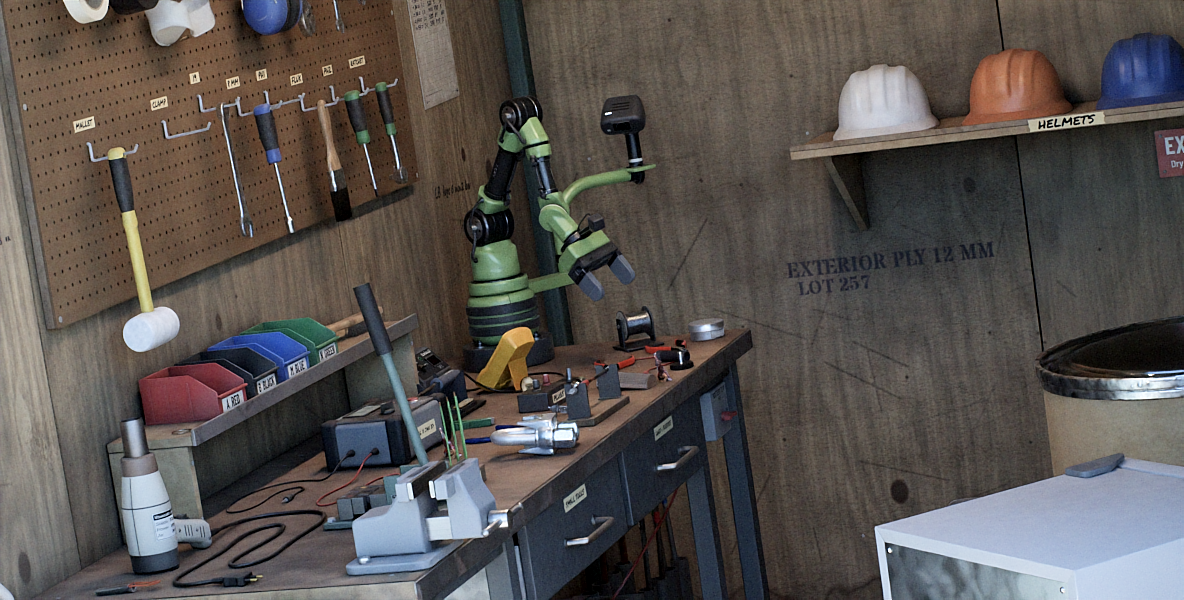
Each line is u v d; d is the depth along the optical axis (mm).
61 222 4697
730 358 5901
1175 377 4845
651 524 6928
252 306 5384
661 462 5478
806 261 6716
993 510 4342
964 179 6580
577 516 5014
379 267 5961
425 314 6168
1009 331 6608
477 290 5995
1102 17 6431
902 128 6328
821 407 6763
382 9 6054
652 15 6722
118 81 4928
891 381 6706
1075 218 6523
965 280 6618
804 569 6839
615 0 6741
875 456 6746
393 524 4372
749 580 6086
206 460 5145
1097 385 4933
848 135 6365
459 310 6352
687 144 6750
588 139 6815
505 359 5694
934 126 6379
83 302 4740
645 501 5367
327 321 5693
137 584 4455
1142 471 4455
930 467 6713
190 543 4698
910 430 6712
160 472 4777
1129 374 4937
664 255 6809
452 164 6398
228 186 5291
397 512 4367
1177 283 6482
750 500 6058
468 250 6437
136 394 4925
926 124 6363
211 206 5217
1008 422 6644
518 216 6754
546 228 5866
